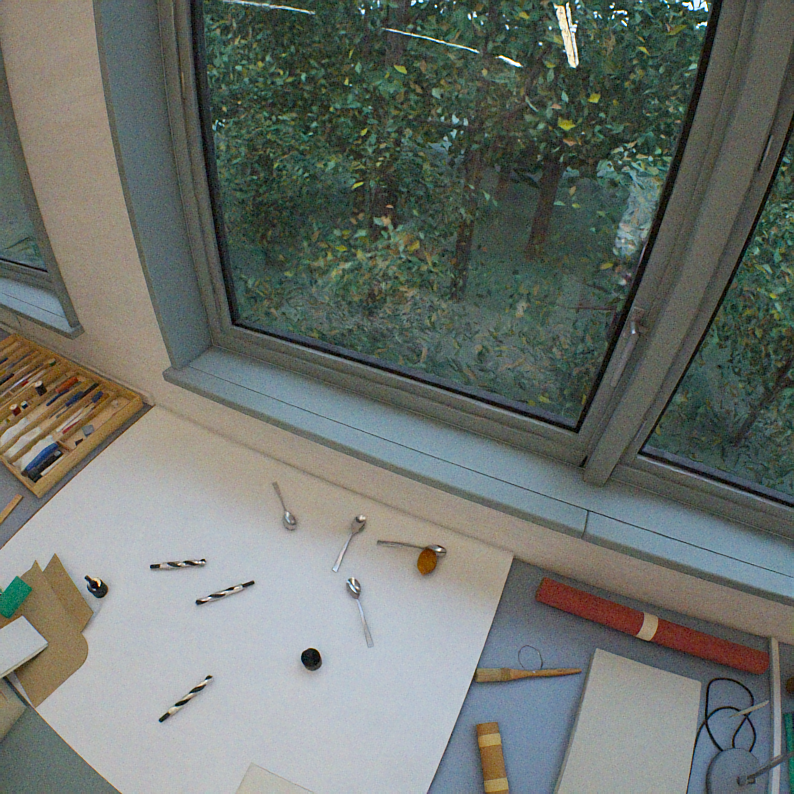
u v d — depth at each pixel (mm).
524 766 740
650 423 860
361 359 1109
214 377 1163
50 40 636
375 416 1088
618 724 771
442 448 1022
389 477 1126
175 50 700
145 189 850
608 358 828
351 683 843
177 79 746
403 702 820
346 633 929
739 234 567
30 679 712
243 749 711
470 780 719
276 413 1072
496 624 990
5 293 1554
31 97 767
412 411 1111
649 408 840
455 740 782
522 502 917
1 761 557
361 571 1053
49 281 1527
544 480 967
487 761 718
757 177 502
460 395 1047
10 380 1456
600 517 895
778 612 857
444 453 1011
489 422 1031
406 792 680
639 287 705
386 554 1094
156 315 1054
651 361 725
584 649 941
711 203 524
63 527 1034
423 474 961
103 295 1172
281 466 1286
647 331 733
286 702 797
